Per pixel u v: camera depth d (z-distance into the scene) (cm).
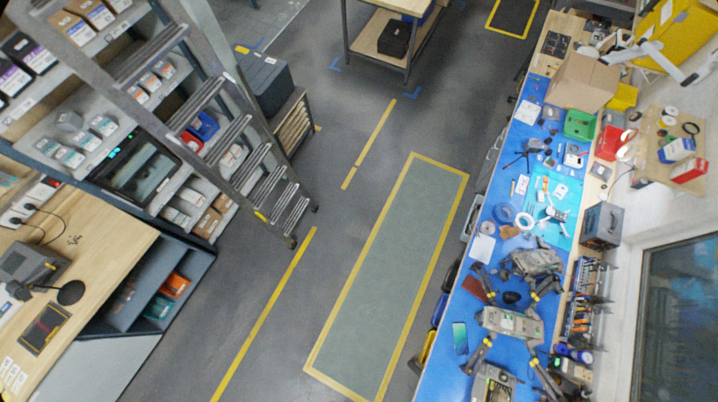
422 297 233.5
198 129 198.8
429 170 281.1
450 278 239.1
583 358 138.5
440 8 351.1
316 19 374.4
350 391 207.0
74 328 142.8
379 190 272.9
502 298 160.2
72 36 110.6
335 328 224.2
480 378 141.3
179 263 234.9
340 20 373.4
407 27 312.4
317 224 259.5
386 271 241.9
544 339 151.9
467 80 329.5
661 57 144.1
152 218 174.4
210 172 136.7
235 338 221.8
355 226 258.5
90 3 113.9
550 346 150.5
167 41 105.4
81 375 162.0
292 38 359.9
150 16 144.8
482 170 257.7
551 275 144.8
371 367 213.1
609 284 156.3
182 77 155.4
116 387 191.6
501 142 227.1
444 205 266.0
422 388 143.2
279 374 211.8
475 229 177.0
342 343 219.8
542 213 180.7
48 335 141.4
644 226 150.8
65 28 108.1
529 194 186.1
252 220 261.3
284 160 195.0
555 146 201.5
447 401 141.0
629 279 154.6
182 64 156.9
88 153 133.6
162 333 215.0
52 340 140.7
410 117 308.0
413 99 318.2
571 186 188.3
